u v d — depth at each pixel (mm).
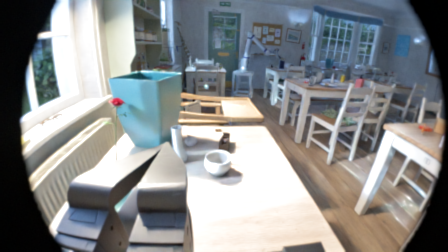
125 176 79
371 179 1239
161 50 2103
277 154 734
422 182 1664
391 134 1087
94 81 1142
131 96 618
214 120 1024
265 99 4509
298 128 2383
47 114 830
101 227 60
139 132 685
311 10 5011
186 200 71
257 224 432
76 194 65
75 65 1052
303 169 1909
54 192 622
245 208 477
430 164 812
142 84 592
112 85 611
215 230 412
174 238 61
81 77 1119
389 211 1354
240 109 1208
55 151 772
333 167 1955
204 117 1009
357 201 1481
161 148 124
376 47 5684
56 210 616
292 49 5372
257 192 534
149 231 62
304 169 1909
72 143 819
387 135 1117
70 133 891
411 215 1278
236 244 382
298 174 1827
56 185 644
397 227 1191
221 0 4661
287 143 2432
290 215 460
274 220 444
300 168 1924
